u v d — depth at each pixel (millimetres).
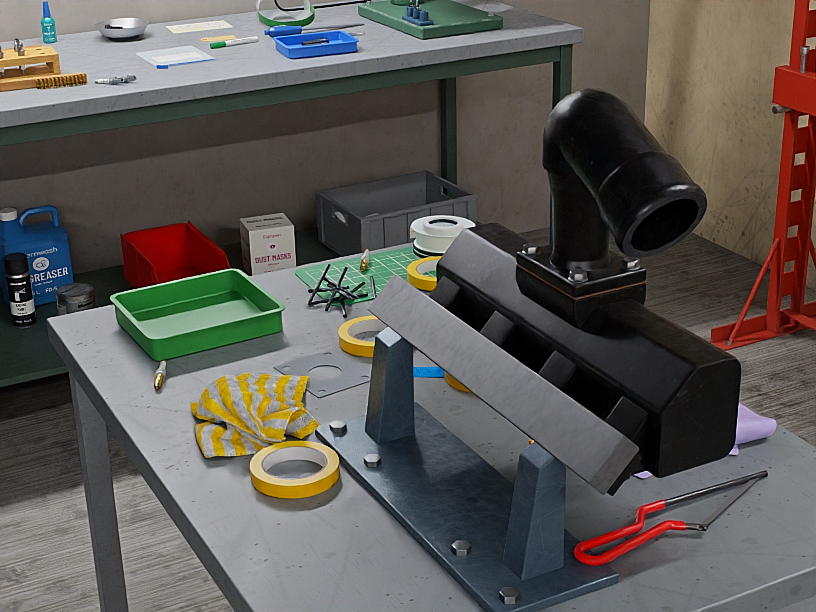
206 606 2854
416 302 1697
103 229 4116
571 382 1513
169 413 1834
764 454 1697
